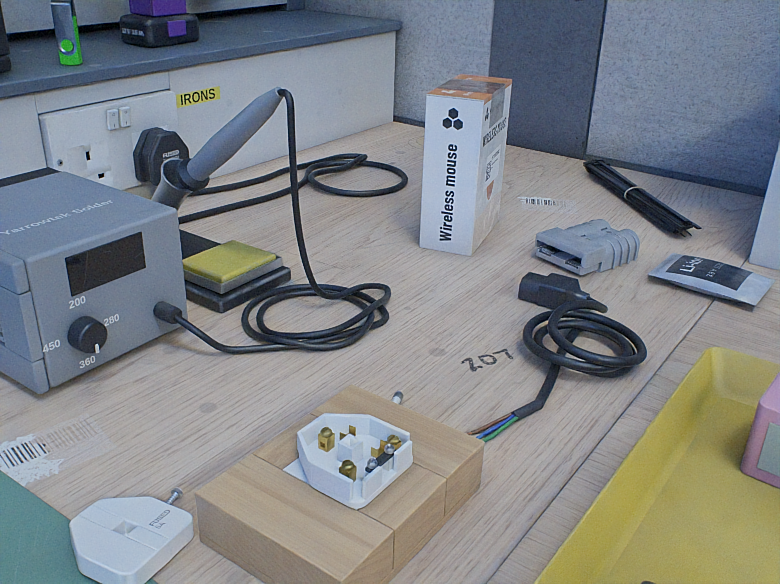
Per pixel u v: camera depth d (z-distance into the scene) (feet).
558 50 3.166
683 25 2.855
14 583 1.162
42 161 2.324
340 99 3.369
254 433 1.516
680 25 2.861
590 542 1.191
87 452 1.451
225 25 3.255
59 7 2.318
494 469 1.438
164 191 2.056
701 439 1.515
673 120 2.996
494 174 2.388
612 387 1.696
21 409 1.567
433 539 1.274
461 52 3.424
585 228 2.325
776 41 2.698
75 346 1.582
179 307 1.818
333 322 1.927
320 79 3.228
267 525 1.151
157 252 1.718
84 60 2.476
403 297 2.060
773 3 2.663
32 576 1.175
